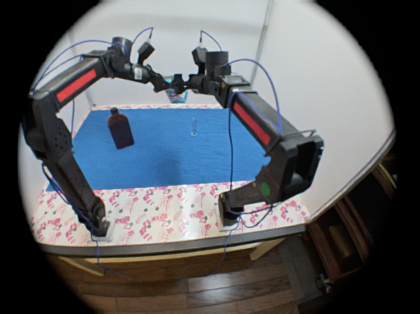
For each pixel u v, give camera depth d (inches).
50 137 10.32
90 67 13.27
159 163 30.23
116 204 23.95
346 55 17.14
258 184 11.81
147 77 20.40
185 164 30.63
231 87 13.70
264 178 11.01
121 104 43.41
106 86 39.17
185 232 22.22
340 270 36.07
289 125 10.69
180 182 27.76
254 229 23.32
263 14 32.53
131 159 30.27
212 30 34.04
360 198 36.56
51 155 11.16
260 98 12.83
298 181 10.63
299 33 24.69
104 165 28.69
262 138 11.34
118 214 22.93
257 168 31.57
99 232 19.12
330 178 21.56
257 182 11.87
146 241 20.86
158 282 39.45
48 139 10.18
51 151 10.65
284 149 8.81
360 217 33.35
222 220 22.51
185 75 40.61
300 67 25.76
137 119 39.11
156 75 19.74
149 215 23.37
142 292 37.36
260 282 41.32
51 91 10.12
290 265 44.67
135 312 33.93
